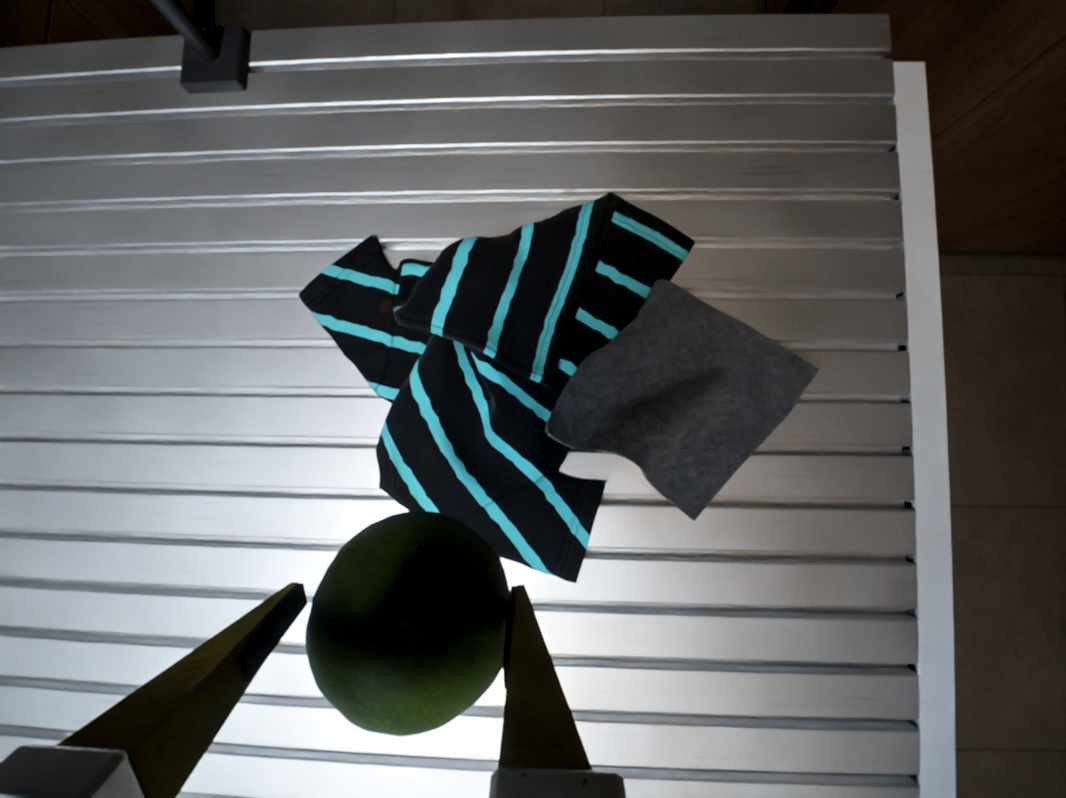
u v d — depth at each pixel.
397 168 0.404
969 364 1.104
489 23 0.408
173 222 0.411
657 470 0.358
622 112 0.397
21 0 0.763
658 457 0.347
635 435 0.341
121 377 0.404
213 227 0.409
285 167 0.409
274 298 0.414
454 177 0.400
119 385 0.404
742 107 0.392
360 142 0.407
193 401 0.399
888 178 0.381
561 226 0.378
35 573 0.396
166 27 1.074
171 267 0.408
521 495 0.370
